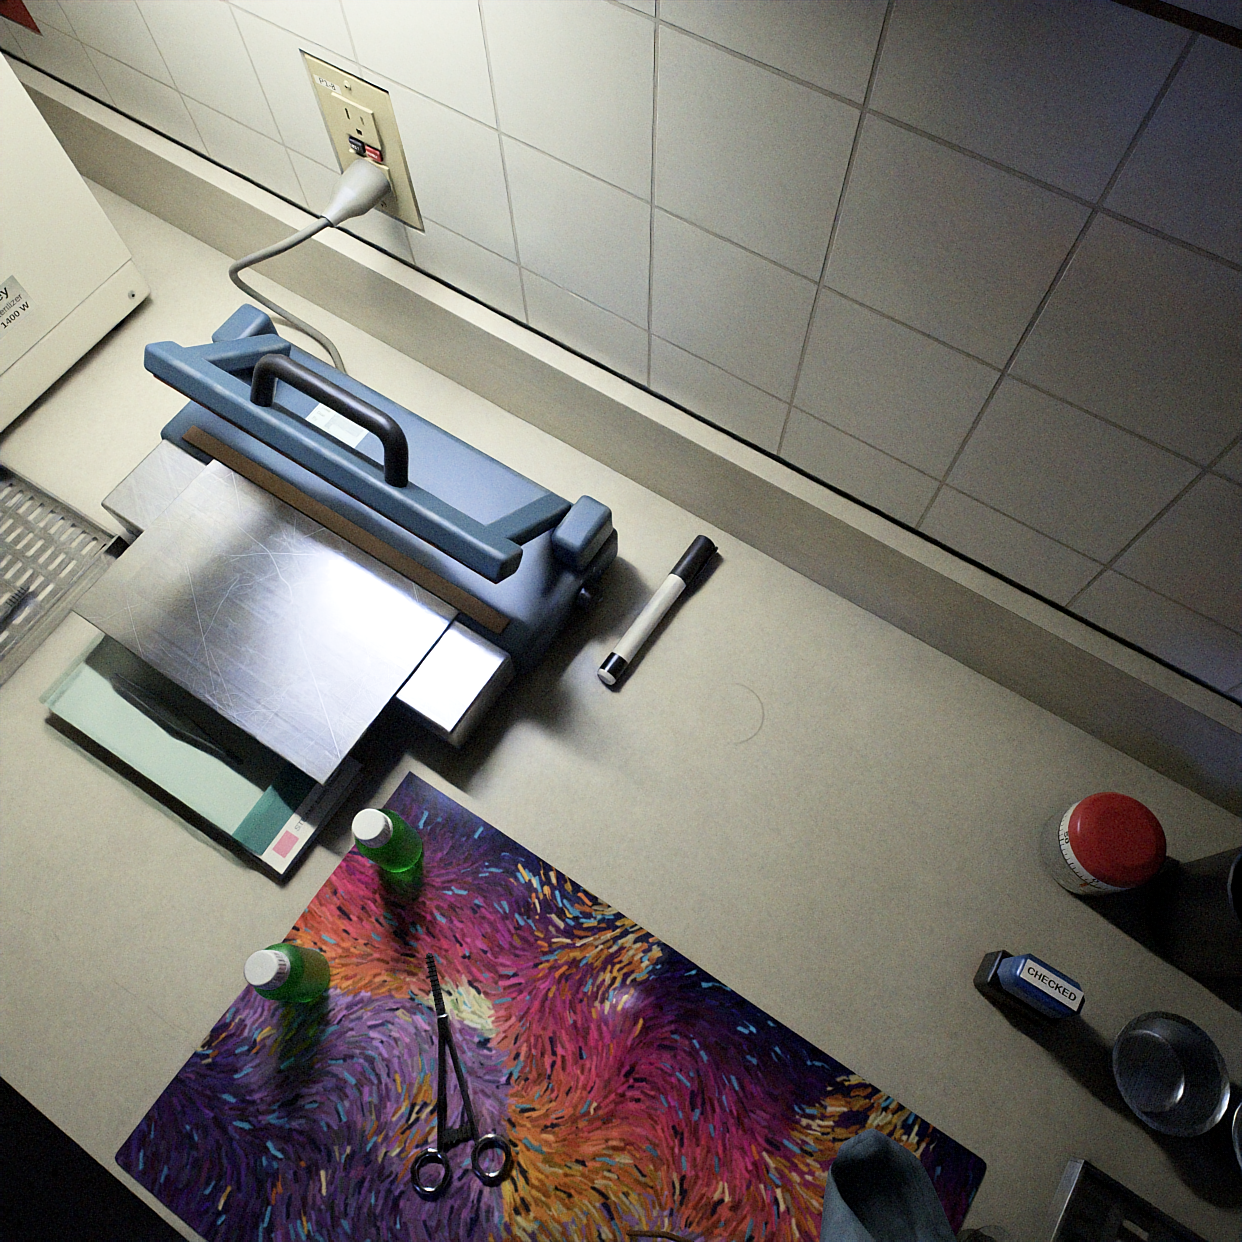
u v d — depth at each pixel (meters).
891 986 0.636
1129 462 0.495
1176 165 0.364
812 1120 0.603
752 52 0.428
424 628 0.684
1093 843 0.612
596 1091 0.607
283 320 0.863
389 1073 0.616
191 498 0.728
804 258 0.510
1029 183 0.404
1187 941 0.608
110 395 0.831
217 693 0.666
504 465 0.743
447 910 0.656
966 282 0.463
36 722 0.713
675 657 0.730
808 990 0.635
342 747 0.649
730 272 0.550
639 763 0.697
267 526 0.718
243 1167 0.594
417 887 0.662
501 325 0.733
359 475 0.635
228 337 0.749
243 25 0.624
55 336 0.794
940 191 0.431
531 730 0.708
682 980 0.635
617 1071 0.611
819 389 0.589
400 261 0.763
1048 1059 0.617
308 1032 0.626
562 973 0.639
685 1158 0.595
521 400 0.790
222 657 0.676
